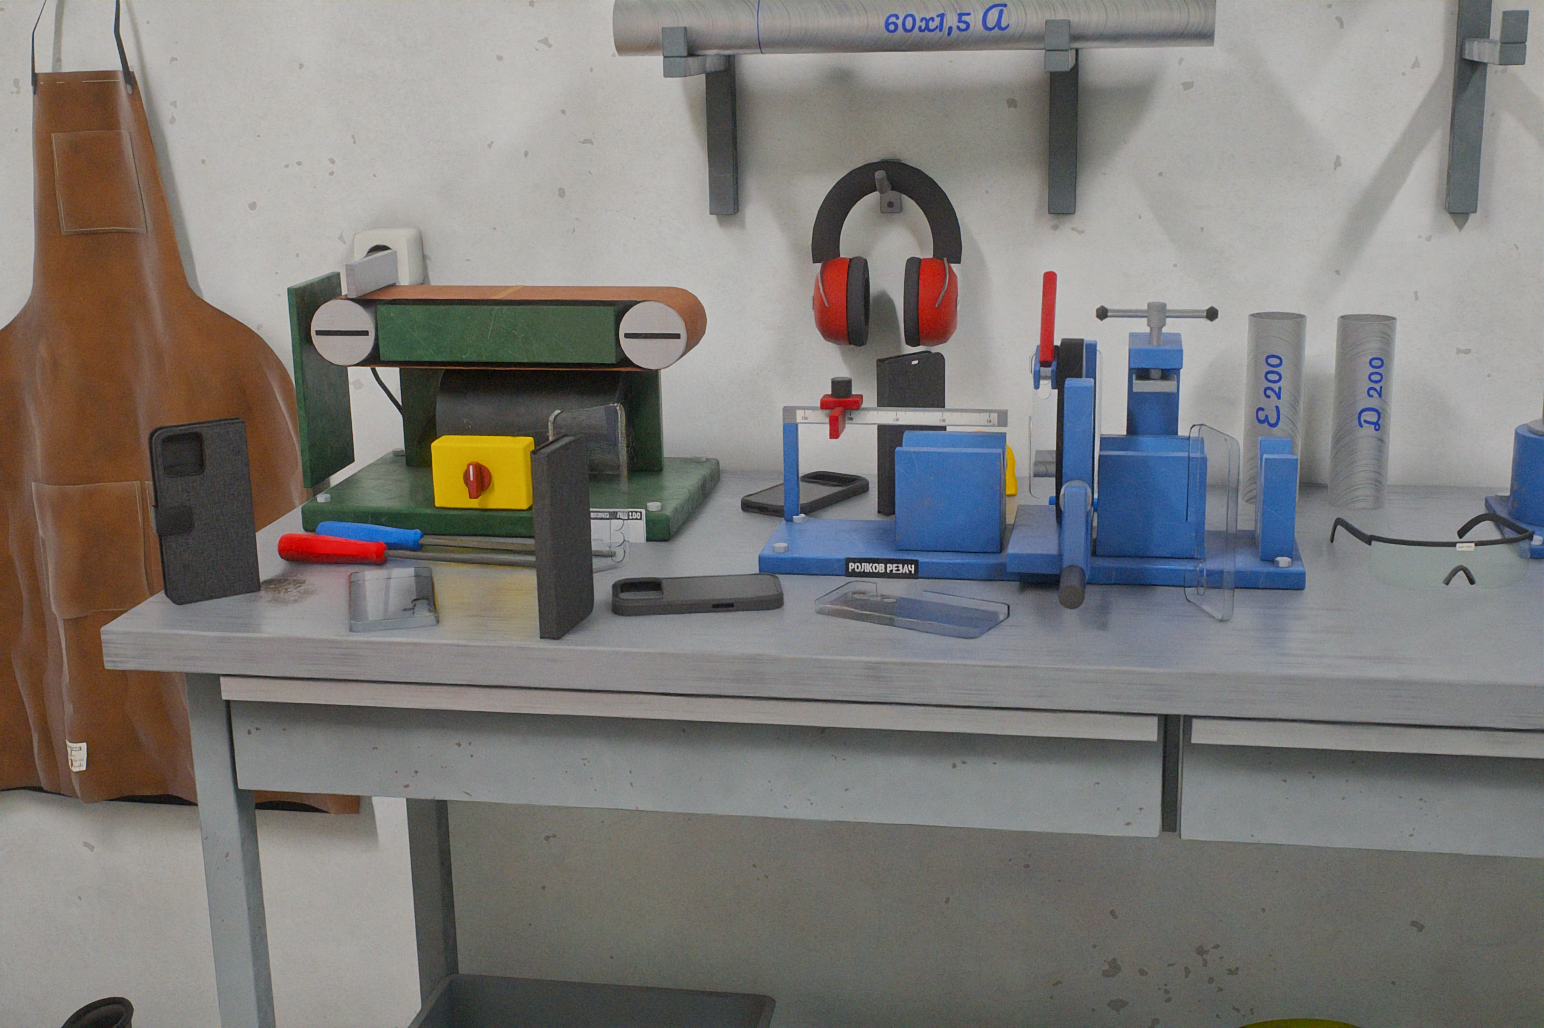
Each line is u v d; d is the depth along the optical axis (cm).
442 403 209.4
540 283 227.4
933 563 182.8
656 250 223.9
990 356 220.2
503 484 199.2
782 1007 246.2
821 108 216.4
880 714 164.8
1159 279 214.7
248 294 234.2
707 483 215.0
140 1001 263.3
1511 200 206.1
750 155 219.2
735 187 218.6
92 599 244.6
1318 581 180.1
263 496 239.4
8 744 254.1
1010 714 162.7
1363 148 207.4
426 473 216.6
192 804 249.0
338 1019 258.4
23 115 233.4
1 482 245.0
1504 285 208.4
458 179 225.9
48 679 250.5
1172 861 231.9
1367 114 206.4
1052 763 165.7
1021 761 166.2
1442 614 169.9
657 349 200.9
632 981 249.1
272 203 230.7
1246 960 233.5
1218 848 230.5
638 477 212.7
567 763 173.8
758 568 186.2
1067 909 235.9
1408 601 173.7
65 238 232.0
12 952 265.0
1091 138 212.1
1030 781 166.5
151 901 258.9
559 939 249.4
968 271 218.2
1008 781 166.8
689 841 242.5
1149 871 232.8
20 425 242.7
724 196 218.4
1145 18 187.9
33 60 225.1
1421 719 155.0
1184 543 180.6
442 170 226.0
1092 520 188.8
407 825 249.1
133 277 234.9
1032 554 176.8
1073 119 209.5
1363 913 229.4
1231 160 210.1
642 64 218.7
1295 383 203.9
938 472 183.1
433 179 226.4
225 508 180.7
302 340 207.4
